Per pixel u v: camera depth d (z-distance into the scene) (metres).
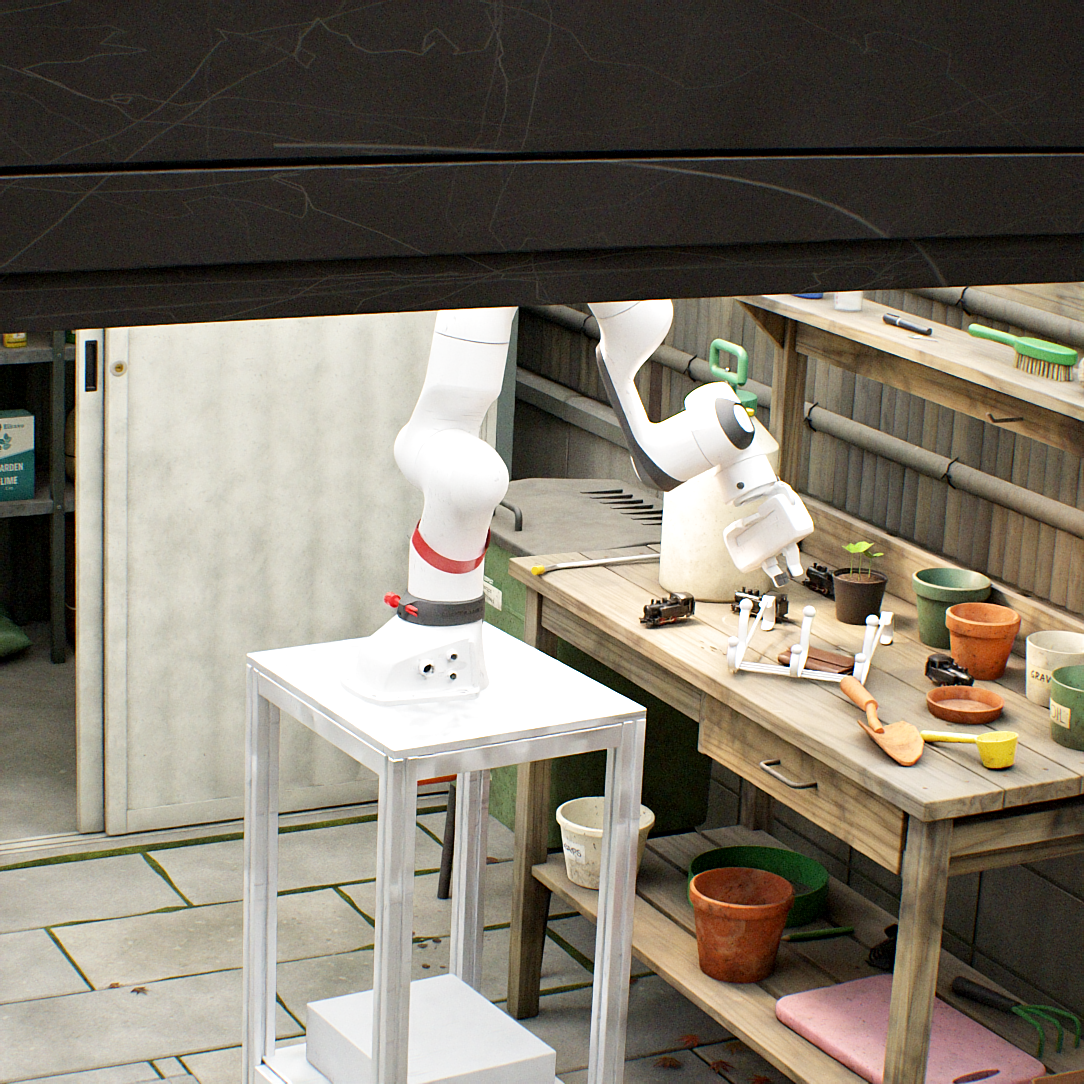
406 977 3.803
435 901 5.260
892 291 4.761
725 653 4.106
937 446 4.680
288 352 5.389
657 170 0.639
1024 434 4.080
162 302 0.595
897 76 0.663
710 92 0.640
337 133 0.599
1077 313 3.949
